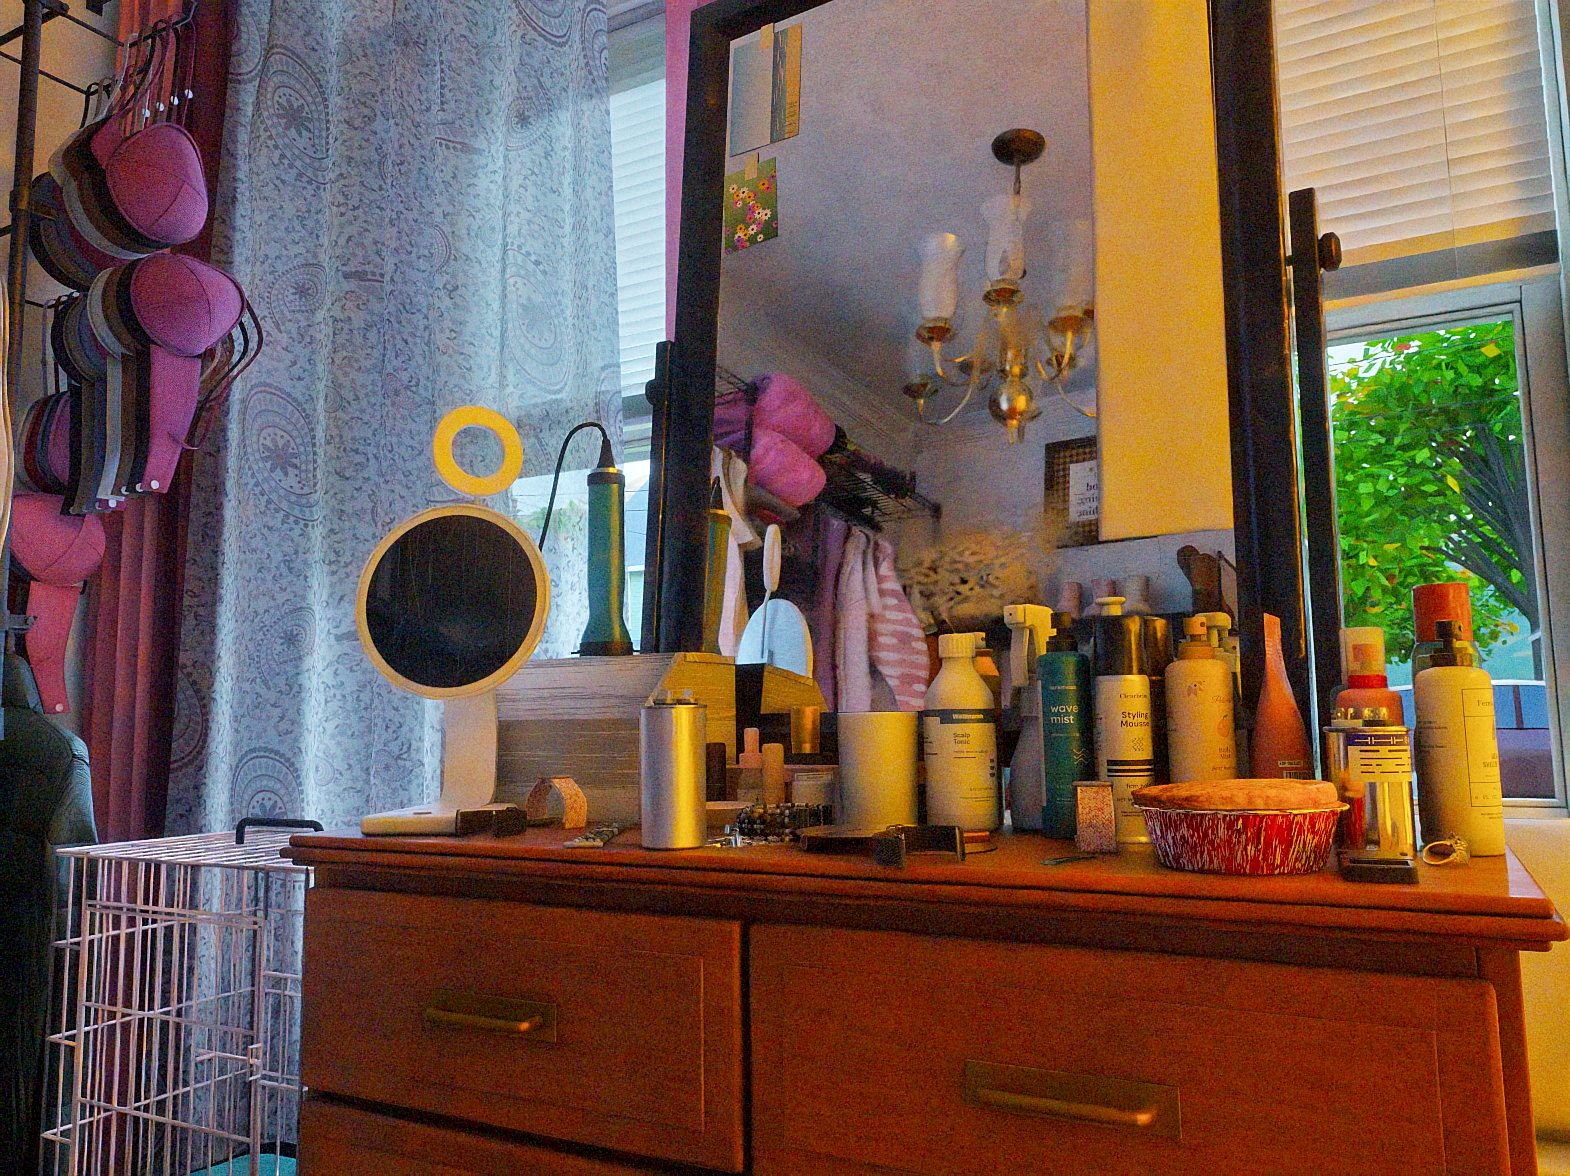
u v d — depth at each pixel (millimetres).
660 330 1865
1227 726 842
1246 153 1047
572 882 876
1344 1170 607
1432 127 1359
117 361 1519
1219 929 656
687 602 1309
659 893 854
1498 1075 582
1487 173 1322
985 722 949
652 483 1363
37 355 1866
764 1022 780
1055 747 892
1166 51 1114
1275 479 983
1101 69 1150
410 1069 926
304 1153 977
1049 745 896
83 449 1618
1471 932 590
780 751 1035
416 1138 919
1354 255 1384
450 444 1129
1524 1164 588
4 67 1851
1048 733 898
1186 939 676
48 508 1632
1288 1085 623
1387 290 1360
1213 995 647
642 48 1951
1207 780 787
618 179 1934
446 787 1141
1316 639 944
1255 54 1057
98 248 1502
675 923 822
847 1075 746
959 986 716
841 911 782
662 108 1909
